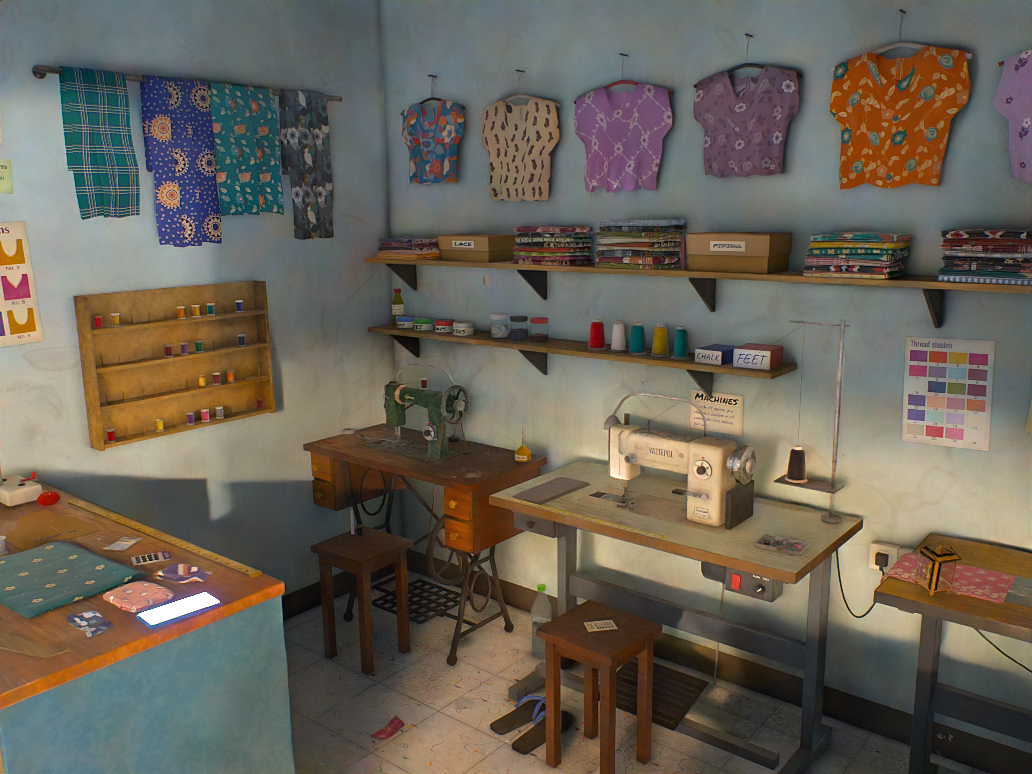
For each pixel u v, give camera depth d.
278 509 3.699
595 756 2.835
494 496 2.994
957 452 2.631
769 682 3.156
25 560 2.214
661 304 3.176
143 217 3.102
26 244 2.815
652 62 3.041
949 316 2.582
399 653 3.501
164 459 3.274
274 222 3.518
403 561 3.427
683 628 3.011
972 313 2.542
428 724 3.021
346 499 3.707
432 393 3.425
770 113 2.770
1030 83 2.314
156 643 1.856
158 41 3.069
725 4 2.846
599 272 3.080
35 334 2.869
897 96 2.524
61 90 2.793
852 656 2.944
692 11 2.920
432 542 3.398
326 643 3.462
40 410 2.911
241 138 3.248
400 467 3.338
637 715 2.776
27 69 2.759
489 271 3.658
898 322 2.674
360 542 3.413
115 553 2.279
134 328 3.047
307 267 3.667
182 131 3.068
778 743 2.890
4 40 2.700
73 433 3.004
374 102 3.835
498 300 3.654
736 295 2.989
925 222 2.581
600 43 3.155
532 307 3.548
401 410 3.591
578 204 3.328
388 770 2.778
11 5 2.703
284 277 3.585
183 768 1.947
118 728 1.817
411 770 2.777
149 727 1.871
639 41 3.058
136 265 3.104
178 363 3.258
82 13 2.865
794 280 2.649
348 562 3.263
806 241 2.809
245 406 3.502
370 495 3.809
